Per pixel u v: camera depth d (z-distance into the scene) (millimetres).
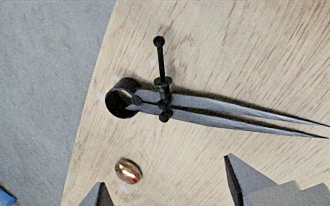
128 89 286
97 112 350
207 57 252
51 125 1918
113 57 299
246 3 214
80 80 1575
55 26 1475
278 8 204
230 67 246
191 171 325
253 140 269
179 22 248
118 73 306
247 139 272
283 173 270
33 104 1909
